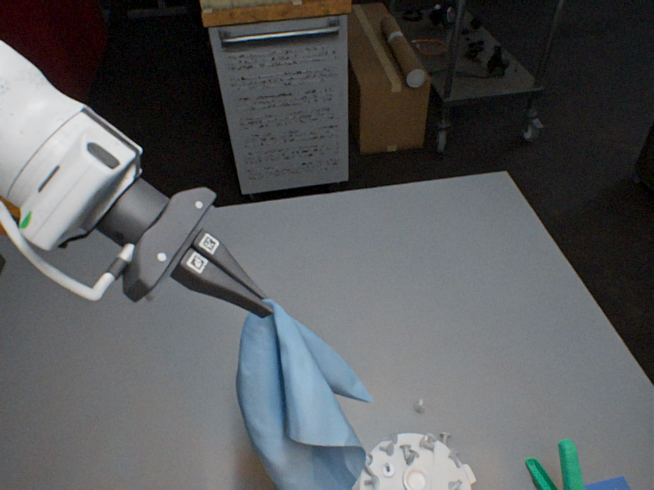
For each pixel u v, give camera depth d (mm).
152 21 4099
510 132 2787
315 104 1975
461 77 2636
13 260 1013
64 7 2881
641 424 734
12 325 897
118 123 2980
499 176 1161
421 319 880
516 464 699
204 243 402
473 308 893
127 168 367
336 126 2060
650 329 1840
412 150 2692
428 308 896
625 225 2233
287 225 1063
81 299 935
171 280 962
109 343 863
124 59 3603
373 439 730
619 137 2721
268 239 1035
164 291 943
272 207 1106
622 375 791
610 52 3452
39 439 745
